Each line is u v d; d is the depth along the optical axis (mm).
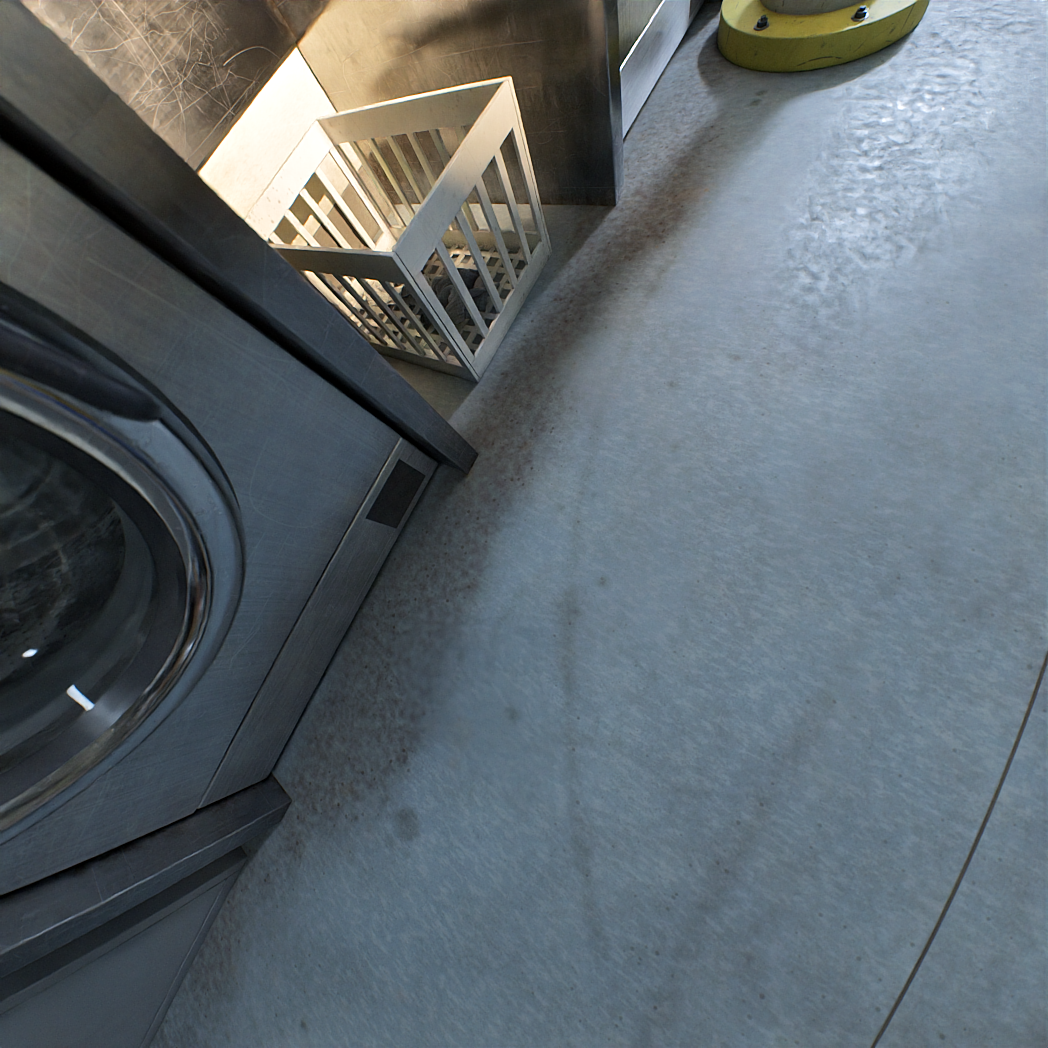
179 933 434
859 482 365
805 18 501
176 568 264
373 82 572
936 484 340
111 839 330
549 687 421
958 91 430
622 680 396
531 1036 330
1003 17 431
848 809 300
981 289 366
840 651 334
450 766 435
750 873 312
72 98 135
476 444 553
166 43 444
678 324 488
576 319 551
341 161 616
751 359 440
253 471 316
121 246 195
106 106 143
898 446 360
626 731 381
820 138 487
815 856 299
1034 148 378
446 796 427
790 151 499
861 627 333
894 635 322
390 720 480
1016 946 234
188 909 432
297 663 464
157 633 275
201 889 439
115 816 326
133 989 399
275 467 332
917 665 310
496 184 654
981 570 310
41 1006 298
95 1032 369
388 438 438
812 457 387
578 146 525
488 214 451
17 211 158
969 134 412
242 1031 430
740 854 318
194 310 236
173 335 232
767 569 375
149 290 213
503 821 398
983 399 342
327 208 725
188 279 227
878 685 316
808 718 329
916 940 258
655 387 475
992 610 300
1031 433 320
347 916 427
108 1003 371
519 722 422
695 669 374
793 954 284
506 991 349
